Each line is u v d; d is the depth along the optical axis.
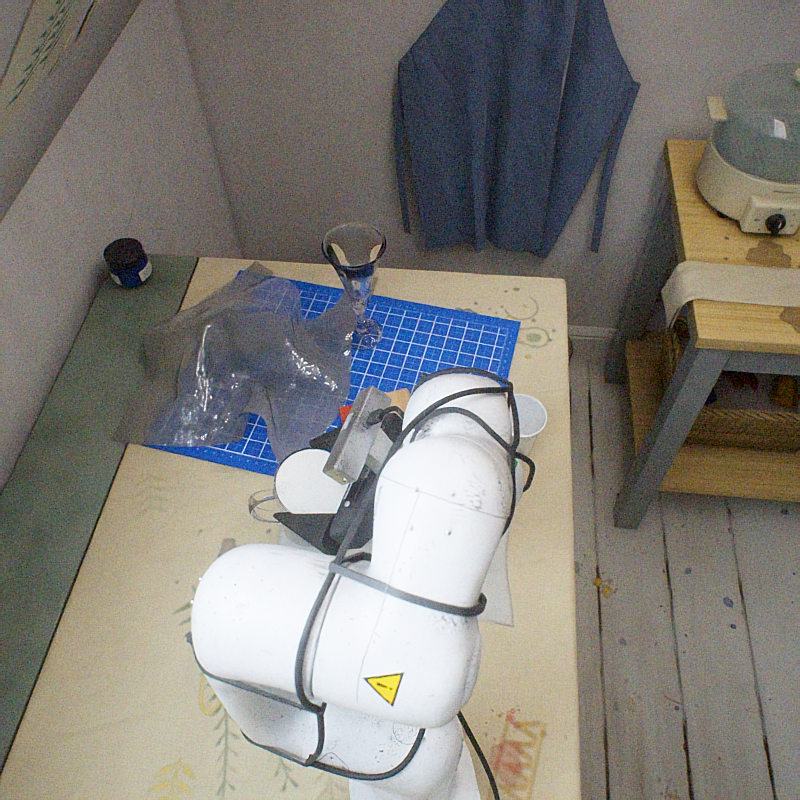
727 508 1.939
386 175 1.788
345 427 0.662
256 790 0.786
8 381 1.043
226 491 0.999
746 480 1.756
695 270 1.351
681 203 1.471
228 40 1.552
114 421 1.076
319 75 1.594
